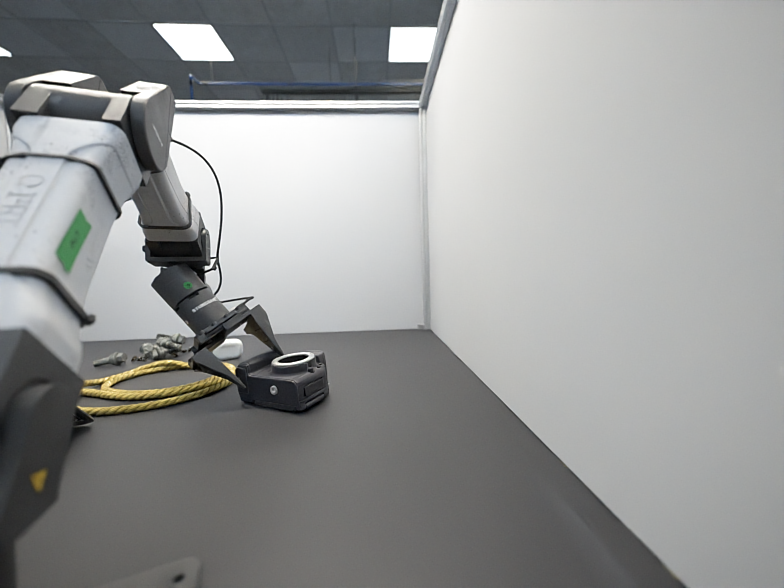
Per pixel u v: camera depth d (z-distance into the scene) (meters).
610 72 0.250
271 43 3.873
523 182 0.396
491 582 0.206
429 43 3.934
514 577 0.209
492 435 0.387
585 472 0.294
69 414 0.186
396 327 1.142
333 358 0.767
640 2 0.222
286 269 1.117
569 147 0.302
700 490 0.190
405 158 1.120
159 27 3.609
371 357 0.766
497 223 0.483
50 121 0.267
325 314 1.129
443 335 0.908
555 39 0.322
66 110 0.283
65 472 0.342
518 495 0.284
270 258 1.113
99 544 0.247
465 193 0.648
